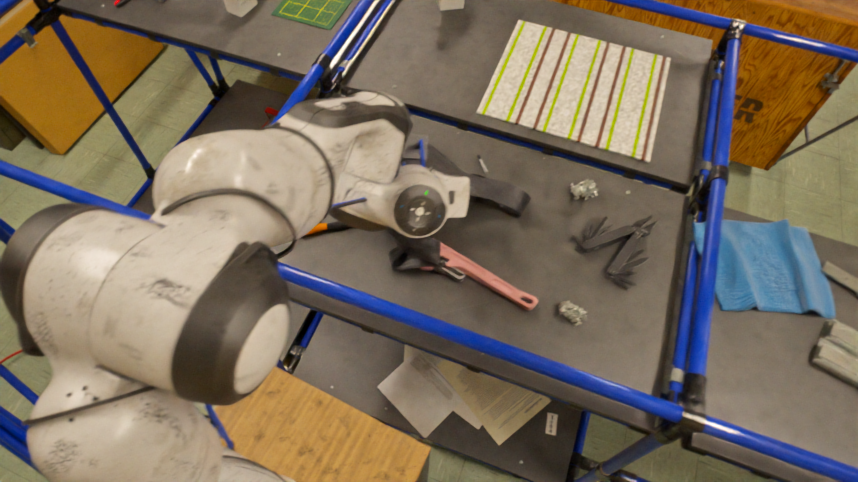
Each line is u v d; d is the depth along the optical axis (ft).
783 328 3.339
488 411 5.439
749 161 7.255
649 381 3.156
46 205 7.297
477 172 3.953
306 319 5.979
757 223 3.736
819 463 2.681
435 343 3.264
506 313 3.372
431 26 4.813
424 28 4.798
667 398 3.162
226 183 1.381
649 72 4.520
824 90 6.106
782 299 3.423
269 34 4.731
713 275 3.239
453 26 4.817
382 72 4.494
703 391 2.865
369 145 2.374
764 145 6.972
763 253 3.602
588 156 4.054
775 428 3.020
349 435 3.217
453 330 3.033
